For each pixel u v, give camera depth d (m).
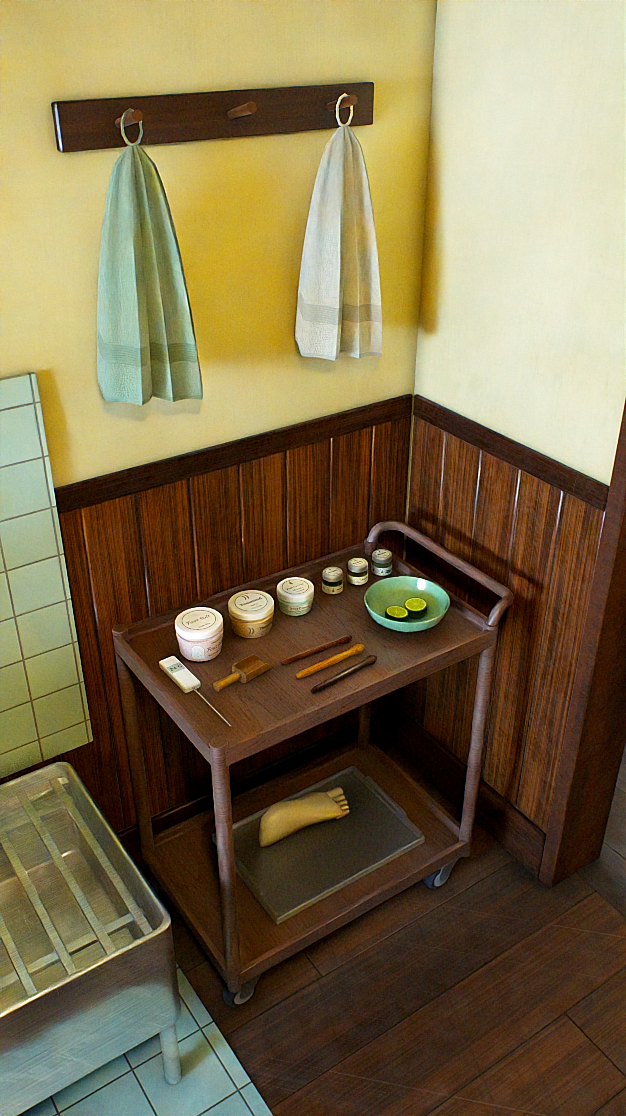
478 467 2.002
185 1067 1.852
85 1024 1.575
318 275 1.743
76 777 1.888
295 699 1.705
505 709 2.169
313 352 1.802
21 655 1.814
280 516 2.046
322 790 2.308
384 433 2.113
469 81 1.720
